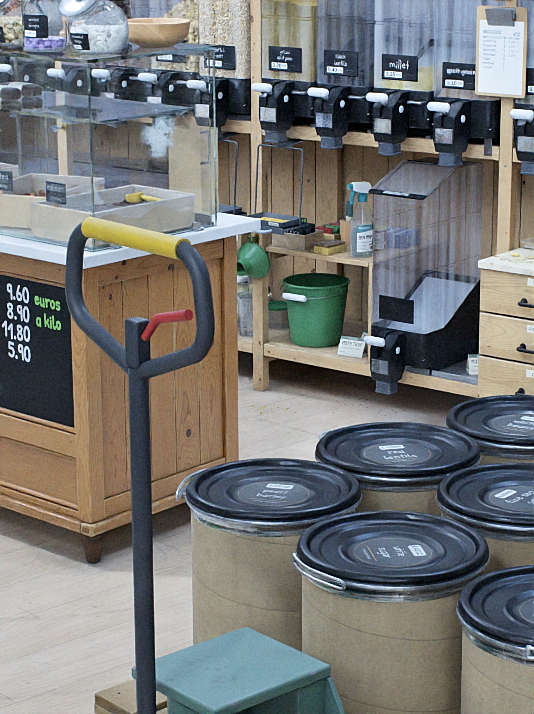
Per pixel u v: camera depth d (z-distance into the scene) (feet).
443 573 10.296
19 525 16.376
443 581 10.292
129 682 12.126
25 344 15.450
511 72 17.496
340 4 19.251
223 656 10.097
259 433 18.982
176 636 14.002
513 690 9.555
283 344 20.298
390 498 12.106
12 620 14.319
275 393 20.415
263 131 19.710
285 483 11.987
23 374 15.547
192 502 11.576
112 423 15.306
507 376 17.752
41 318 15.244
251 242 19.990
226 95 19.749
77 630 14.123
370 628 10.357
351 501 11.521
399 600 10.284
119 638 13.973
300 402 20.068
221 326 16.136
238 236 21.275
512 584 10.254
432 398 20.191
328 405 19.951
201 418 16.141
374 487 12.110
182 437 15.994
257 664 9.994
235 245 16.035
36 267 15.094
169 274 15.522
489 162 19.790
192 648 10.202
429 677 10.452
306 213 21.489
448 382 18.887
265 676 9.846
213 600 11.589
